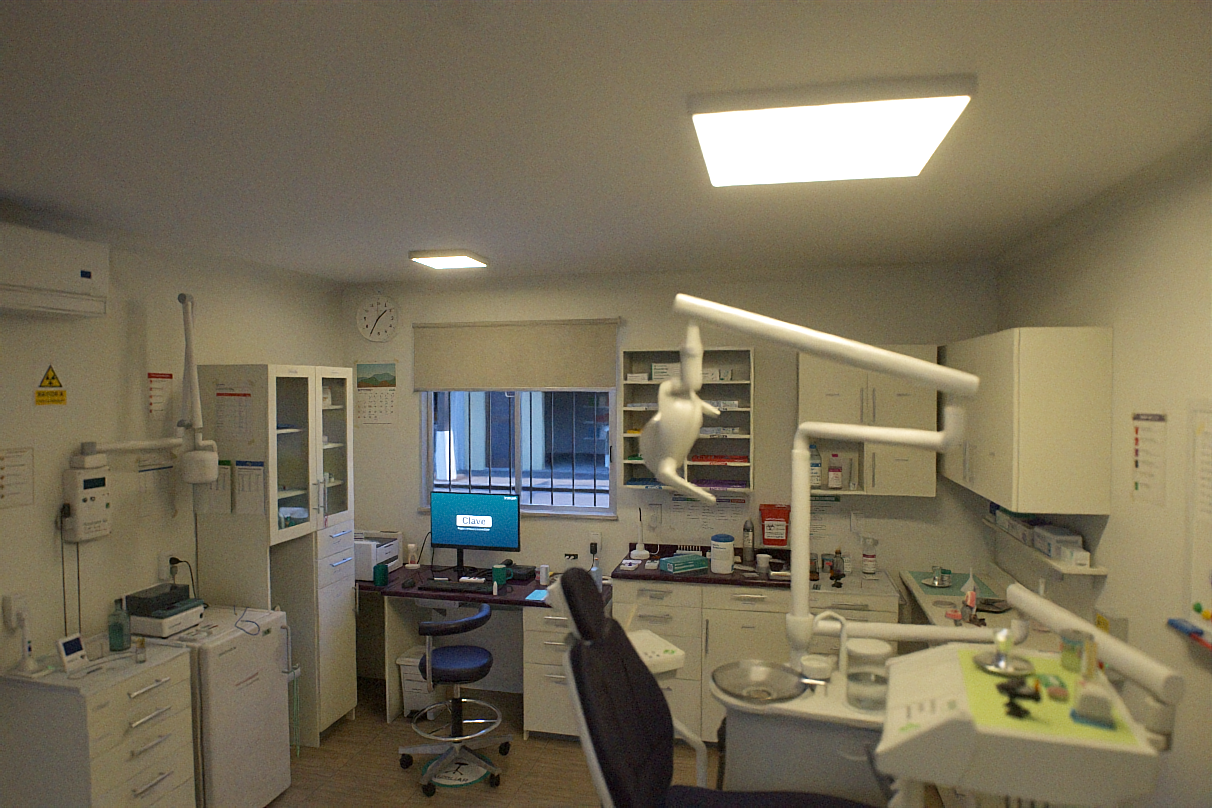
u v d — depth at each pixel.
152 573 3.164
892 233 3.070
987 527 3.793
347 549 3.933
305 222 2.847
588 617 2.057
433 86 1.559
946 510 3.838
